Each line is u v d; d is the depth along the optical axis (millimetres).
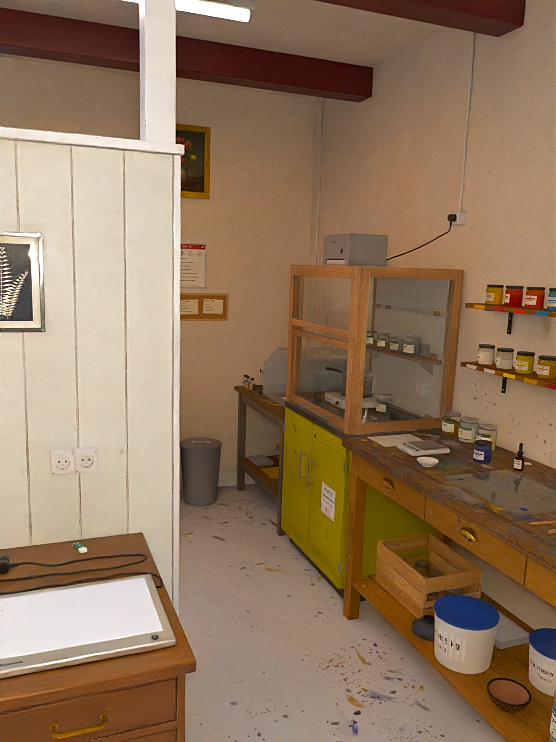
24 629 1408
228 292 4642
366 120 3958
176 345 1946
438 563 3078
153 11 1775
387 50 3543
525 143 2710
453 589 2812
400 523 3247
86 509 1938
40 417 1842
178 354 1953
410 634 2622
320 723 2374
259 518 4288
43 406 1840
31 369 1810
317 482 3380
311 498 3461
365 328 2975
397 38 3354
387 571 2966
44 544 1882
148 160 1826
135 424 1947
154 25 1783
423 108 3391
